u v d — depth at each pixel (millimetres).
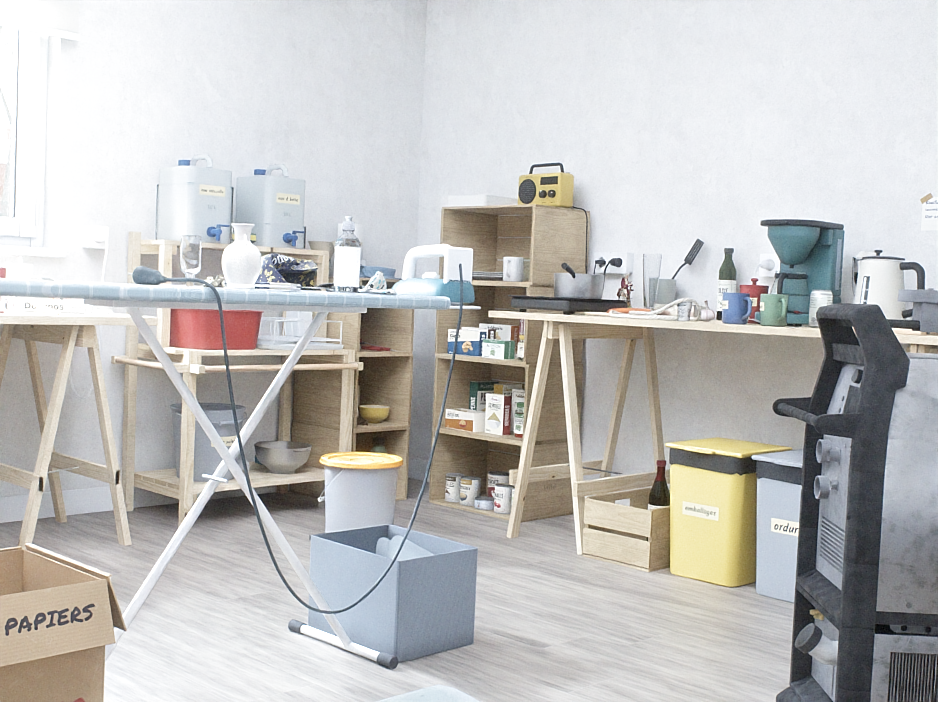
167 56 4385
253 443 4781
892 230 3780
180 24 4415
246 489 2533
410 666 2694
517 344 4789
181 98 4439
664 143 4397
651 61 4436
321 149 4927
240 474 2516
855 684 1930
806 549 2221
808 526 2219
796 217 4018
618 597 3396
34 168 4115
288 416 4832
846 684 1932
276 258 2649
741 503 3546
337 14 4939
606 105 4587
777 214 4069
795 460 3408
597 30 4615
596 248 4626
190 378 4031
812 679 2212
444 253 2837
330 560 2873
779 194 4063
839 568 2073
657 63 4417
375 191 5153
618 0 4542
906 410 1924
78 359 4214
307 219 4899
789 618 3249
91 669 2162
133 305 2287
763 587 3478
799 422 4015
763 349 4110
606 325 4182
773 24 4075
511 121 4939
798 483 3380
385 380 4897
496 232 4942
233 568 3541
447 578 2803
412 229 5324
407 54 5232
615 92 4556
